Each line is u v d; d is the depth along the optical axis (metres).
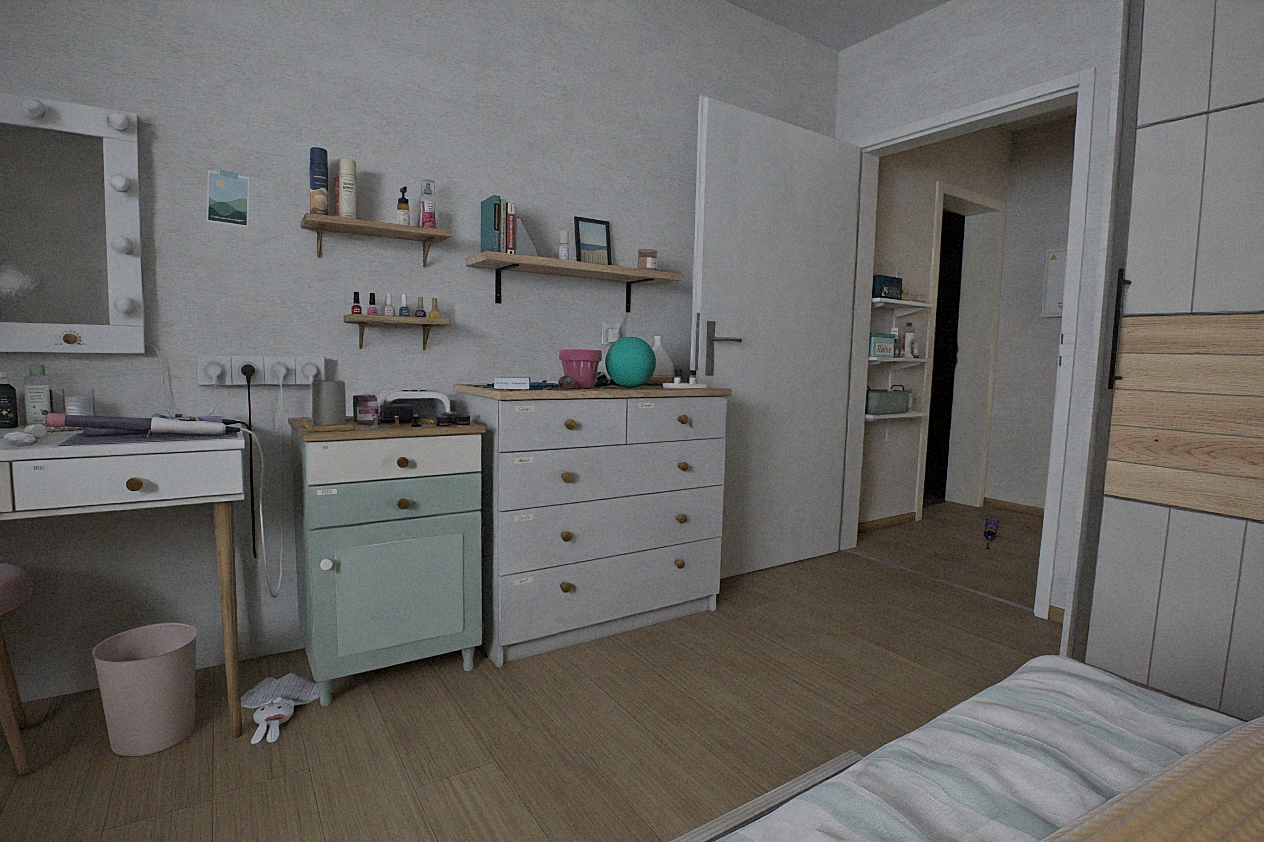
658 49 2.526
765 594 2.595
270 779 1.384
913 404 3.741
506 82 2.197
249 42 1.768
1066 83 2.248
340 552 1.632
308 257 1.913
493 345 2.269
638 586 2.178
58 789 1.309
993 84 2.483
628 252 2.543
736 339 2.573
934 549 3.269
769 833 0.540
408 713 1.668
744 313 2.669
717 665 1.982
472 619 1.859
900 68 2.825
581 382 2.071
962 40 2.579
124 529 1.722
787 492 2.926
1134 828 0.472
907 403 3.486
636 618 2.233
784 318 2.804
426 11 2.025
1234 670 1.496
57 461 1.254
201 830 1.221
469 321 2.212
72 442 1.293
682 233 2.682
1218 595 1.521
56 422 1.286
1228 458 1.498
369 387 2.049
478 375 2.249
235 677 1.514
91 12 1.568
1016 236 4.085
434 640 1.800
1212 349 1.518
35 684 1.639
